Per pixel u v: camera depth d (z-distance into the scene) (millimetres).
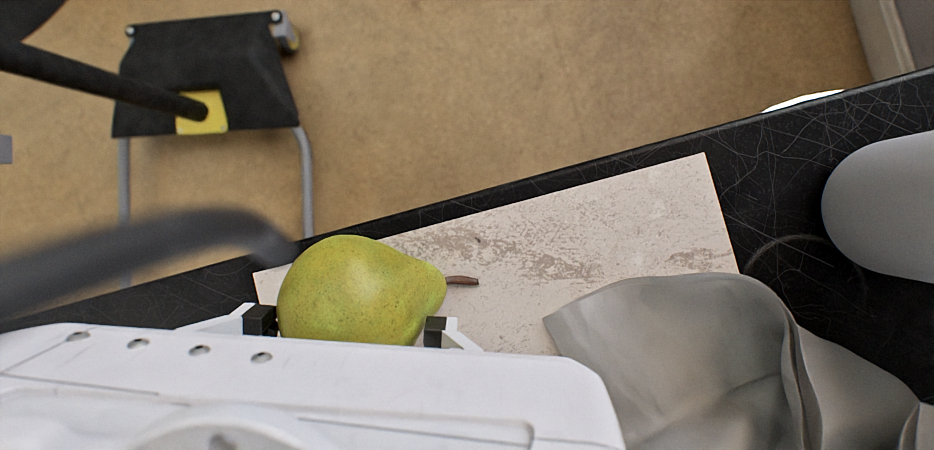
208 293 264
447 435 120
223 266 263
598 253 233
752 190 225
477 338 241
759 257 224
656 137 1047
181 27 1100
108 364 136
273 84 1045
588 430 122
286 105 1056
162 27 1111
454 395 134
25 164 1277
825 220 211
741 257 225
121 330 156
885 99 218
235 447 102
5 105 1289
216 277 264
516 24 1095
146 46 1080
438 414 126
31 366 132
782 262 223
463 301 242
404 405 128
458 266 243
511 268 239
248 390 129
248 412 100
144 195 1224
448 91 1115
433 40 1122
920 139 175
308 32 1168
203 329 177
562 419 127
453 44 1115
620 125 1058
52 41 1271
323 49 1161
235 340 154
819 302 220
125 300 272
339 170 1150
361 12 1149
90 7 1257
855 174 195
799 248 222
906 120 216
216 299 264
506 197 242
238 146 1189
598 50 1068
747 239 225
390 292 191
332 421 122
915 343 214
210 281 264
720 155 227
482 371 148
